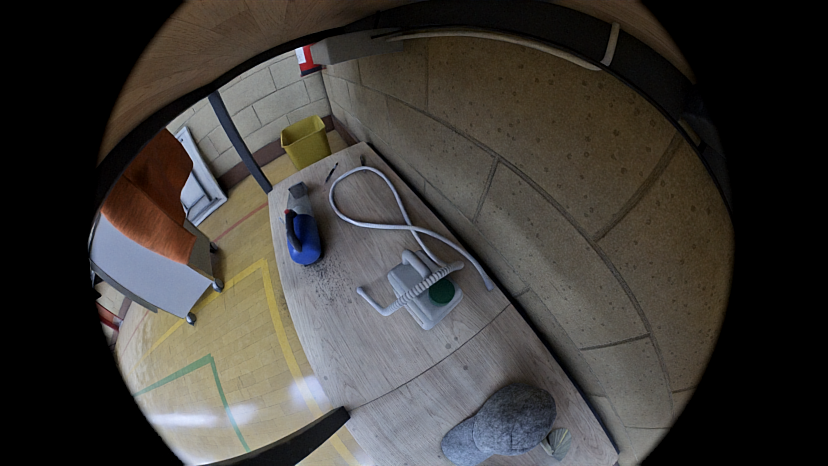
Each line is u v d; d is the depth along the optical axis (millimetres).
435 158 501
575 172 198
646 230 119
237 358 526
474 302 468
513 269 437
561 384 309
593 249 214
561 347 354
